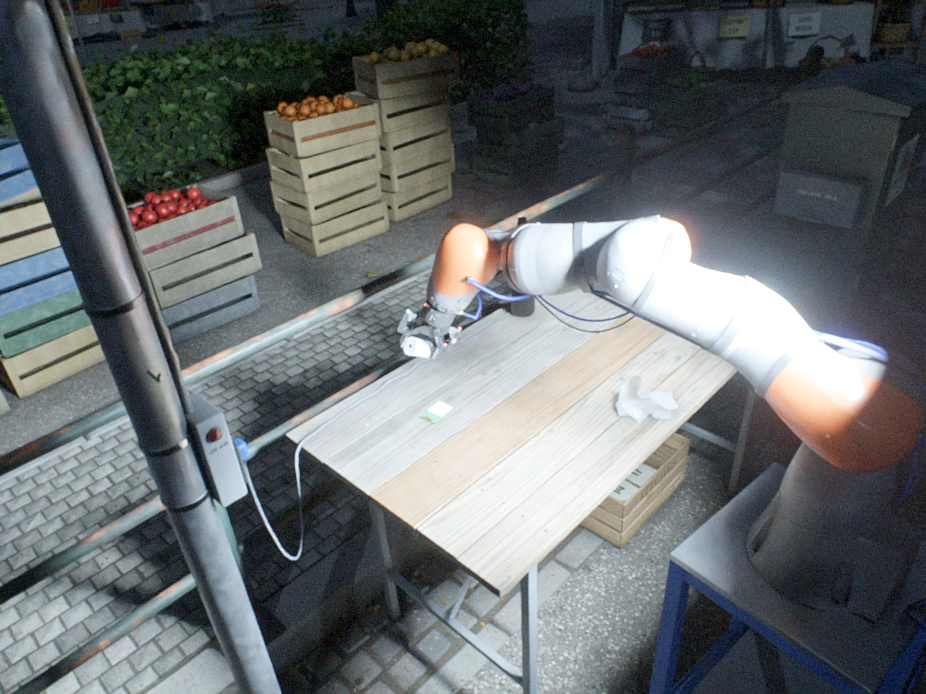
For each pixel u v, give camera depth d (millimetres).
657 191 4532
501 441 1502
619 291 1149
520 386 1672
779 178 2422
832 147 2259
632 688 1799
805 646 1133
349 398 1670
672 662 1470
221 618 1284
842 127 2213
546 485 1380
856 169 2236
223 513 1623
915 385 1021
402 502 1363
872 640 1134
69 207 857
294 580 2011
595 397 1618
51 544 2185
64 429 1302
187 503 1131
